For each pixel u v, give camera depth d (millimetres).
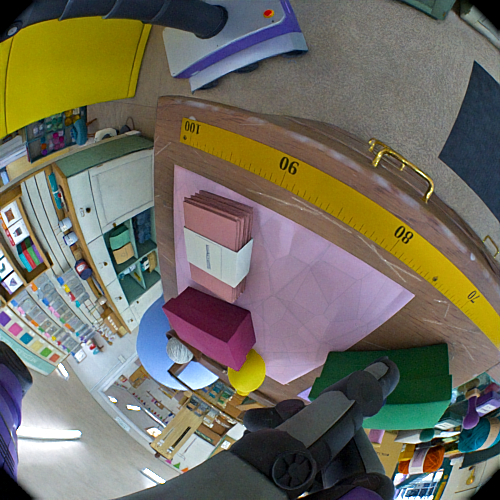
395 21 312
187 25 432
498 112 236
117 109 1462
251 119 138
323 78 695
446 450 212
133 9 228
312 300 201
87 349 2931
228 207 177
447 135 516
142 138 1370
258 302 249
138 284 2248
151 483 1047
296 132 130
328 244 160
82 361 2717
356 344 201
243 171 166
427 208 109
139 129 1458
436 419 98
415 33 299
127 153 1136
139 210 1527
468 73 249
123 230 1602
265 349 310
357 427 64
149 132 1419
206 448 2388
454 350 128
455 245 99
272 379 374
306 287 196
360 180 122
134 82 1148
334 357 215
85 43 516
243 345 265
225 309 271
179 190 218
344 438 57
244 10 428
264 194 168
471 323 107
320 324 214
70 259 1405
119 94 1126
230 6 427
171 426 1236
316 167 134
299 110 848
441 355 125
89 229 1144
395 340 169
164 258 323
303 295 203
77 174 863
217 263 199
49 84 536
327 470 55
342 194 133
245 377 282
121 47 778
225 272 200
